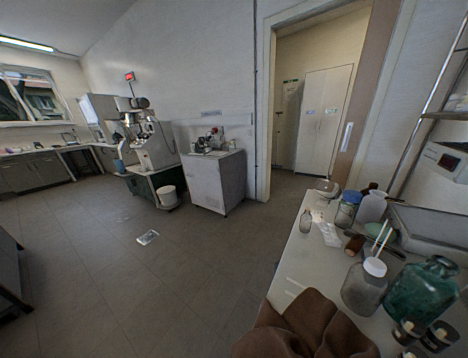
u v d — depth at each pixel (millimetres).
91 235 1844
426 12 951
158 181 2266
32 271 1417
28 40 2875
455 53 953
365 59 1205
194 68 2049
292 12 1280
